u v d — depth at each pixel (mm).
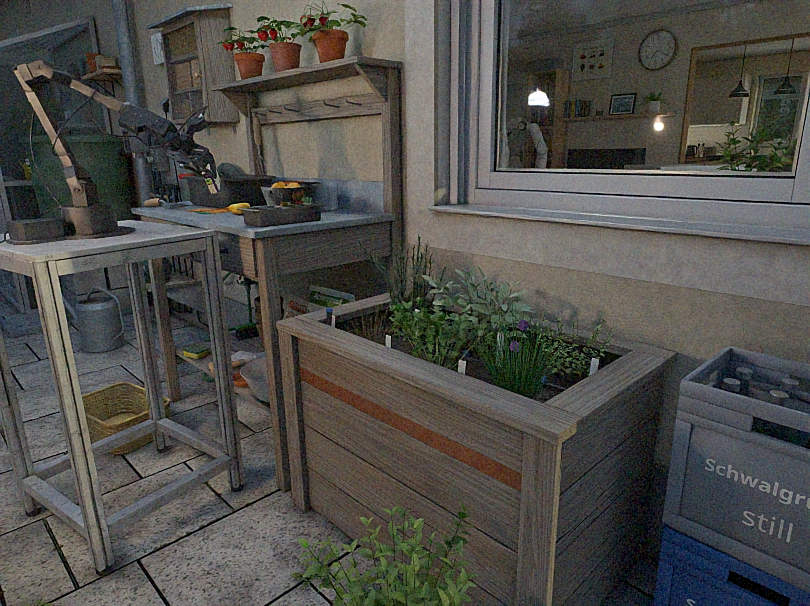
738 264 1197
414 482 1284
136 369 2832
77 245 1333
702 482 1048
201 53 2450
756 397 1182
